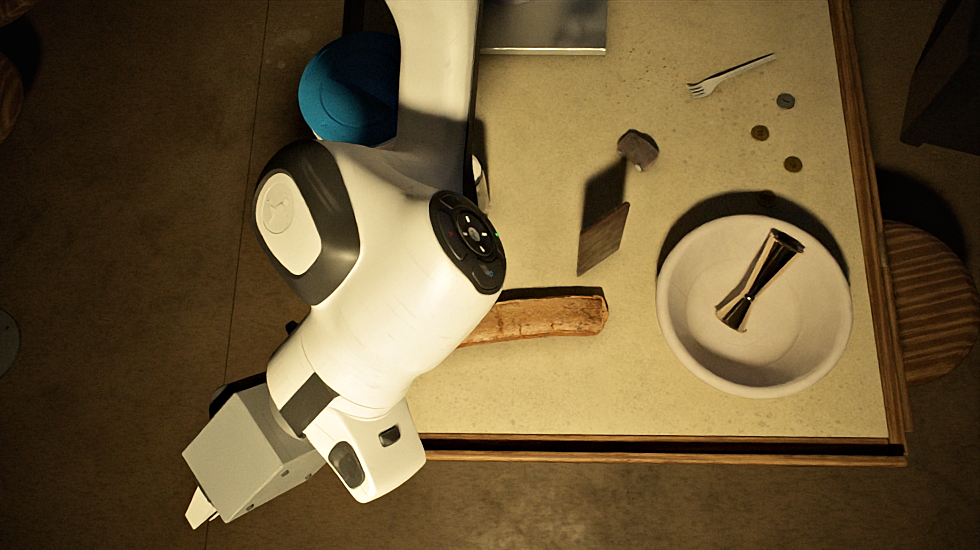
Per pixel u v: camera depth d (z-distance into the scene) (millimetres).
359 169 463
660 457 891
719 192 1017
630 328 974
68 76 2064
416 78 551
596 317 944
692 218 1010
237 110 1986
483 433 955
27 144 2012
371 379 465
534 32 1093
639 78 1077
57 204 1951
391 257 432
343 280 452
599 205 1026
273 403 515
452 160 555
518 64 1100
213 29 2068
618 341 970
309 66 853
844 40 1067
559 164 1049
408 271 426
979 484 1573
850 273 970
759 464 888
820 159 1019
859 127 1028
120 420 1769
